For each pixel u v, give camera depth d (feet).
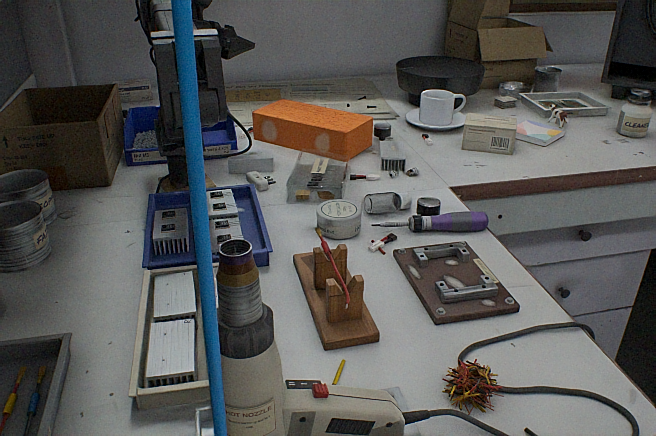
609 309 5.096
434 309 2.383
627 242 4.649
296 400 1.643
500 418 1.915
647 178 3.857
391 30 5.775
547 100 5.020
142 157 3.780
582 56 6.406
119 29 5.194
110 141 3.625
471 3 5.284
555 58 6.342
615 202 3.944
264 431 1.568
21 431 1.838
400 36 5.826
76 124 3.303
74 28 5.102
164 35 2.422
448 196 3.411
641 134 4.287
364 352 2.207
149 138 4.037
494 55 5.195
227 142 3.866
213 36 2.473
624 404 1.963
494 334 2.300
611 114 4.817
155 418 1.912
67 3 4.992
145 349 2.163
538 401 1.981
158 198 3.213
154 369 1.965
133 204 3.311
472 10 5.265
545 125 4.389
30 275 2.661
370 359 2.172
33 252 2.695
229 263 1.363
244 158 3.672
